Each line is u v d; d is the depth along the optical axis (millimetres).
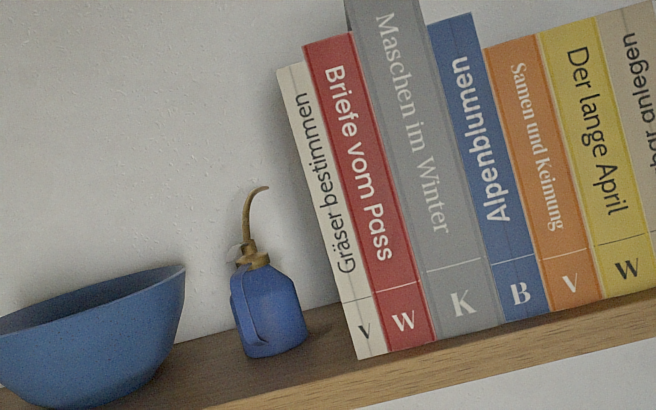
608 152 381
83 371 432
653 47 375
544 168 385
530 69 381
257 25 570
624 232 384
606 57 378
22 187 601
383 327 403
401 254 397
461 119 388
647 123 379
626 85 378
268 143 579
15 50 590
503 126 386
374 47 387
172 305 477
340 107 391
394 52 386
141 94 584
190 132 584
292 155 578
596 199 384
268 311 463
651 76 377
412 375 383
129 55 582
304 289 588
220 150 583
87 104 589
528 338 376
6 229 606
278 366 439
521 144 385
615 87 379
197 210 590
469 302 396
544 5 549
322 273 585
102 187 595
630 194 383
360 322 404
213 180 586
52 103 591
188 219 591
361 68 390
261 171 582
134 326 442
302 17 566
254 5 569
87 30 583
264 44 571
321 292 587
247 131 579
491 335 383
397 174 393
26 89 592
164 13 576
